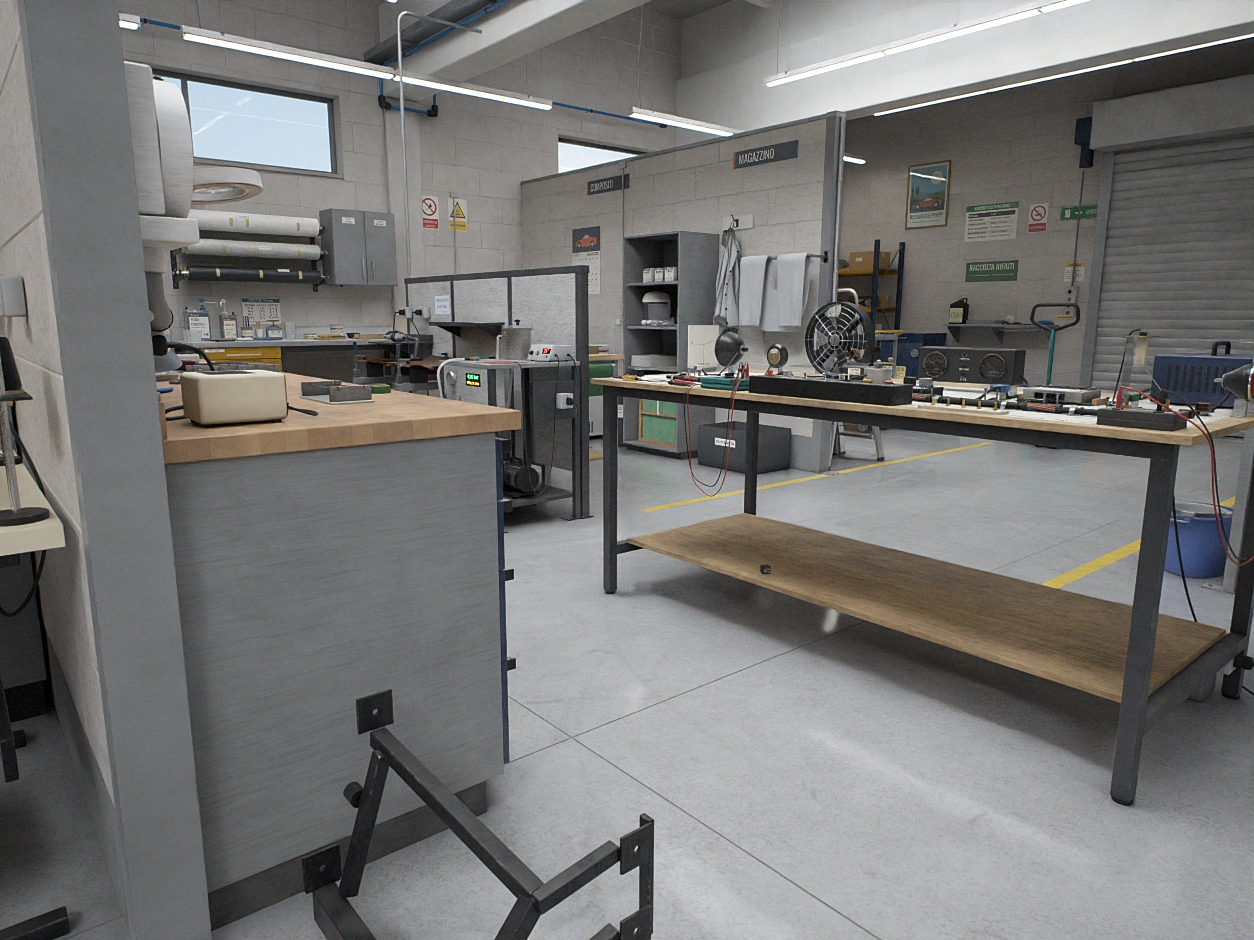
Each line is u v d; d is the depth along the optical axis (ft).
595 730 7.257
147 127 4.118
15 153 4.740
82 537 4.208
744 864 5.486
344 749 5.244
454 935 4.851
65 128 3.735
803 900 5.149
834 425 19.615
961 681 8.253
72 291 3.838
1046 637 7.525
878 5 24.476
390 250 23.715
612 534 10.676
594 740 7.086
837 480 18.390
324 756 5.164
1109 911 5.061
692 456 21.262
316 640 5.024
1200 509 11.900
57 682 7.040
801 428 19.478
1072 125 27.891
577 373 14.226
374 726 4.753
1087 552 12.799
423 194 25.103
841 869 5.439
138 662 4.240
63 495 4.869
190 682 4.591
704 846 5.672
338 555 5.037
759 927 4.921
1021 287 29.798
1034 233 29.239
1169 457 5.666
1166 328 26.306
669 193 21.957
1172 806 6.150
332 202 23.403
